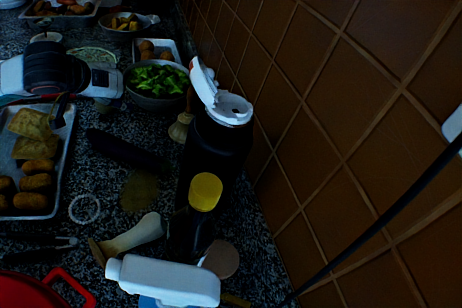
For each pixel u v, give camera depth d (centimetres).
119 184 49.6
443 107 16.6
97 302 33.9
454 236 15.8
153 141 59.9
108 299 34.9
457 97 15.4
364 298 24.2
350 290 26.2
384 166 22.4
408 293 19.3
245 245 47.7
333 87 27.9
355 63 24.6
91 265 37.5
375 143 23.2
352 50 24.7
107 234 42.1
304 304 34.2
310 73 31.4
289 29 34.5
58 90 33.5
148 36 94.7
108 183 48.8
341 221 27.8
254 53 44.6
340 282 27.7
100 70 43.0
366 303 23.9
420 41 17.6
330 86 28.4
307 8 30.4
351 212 26.4
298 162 35.0
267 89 41.4
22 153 43.3
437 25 15.9
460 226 15.4
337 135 28.0
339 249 28.1
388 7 19.8
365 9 22.2
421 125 18.6
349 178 26.6
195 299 16.1
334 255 28.8
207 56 69.5
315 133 31.5
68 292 33.1
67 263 36.0
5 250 32.6
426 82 17.7
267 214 43.5
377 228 12.4
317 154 31.3
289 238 37.7
